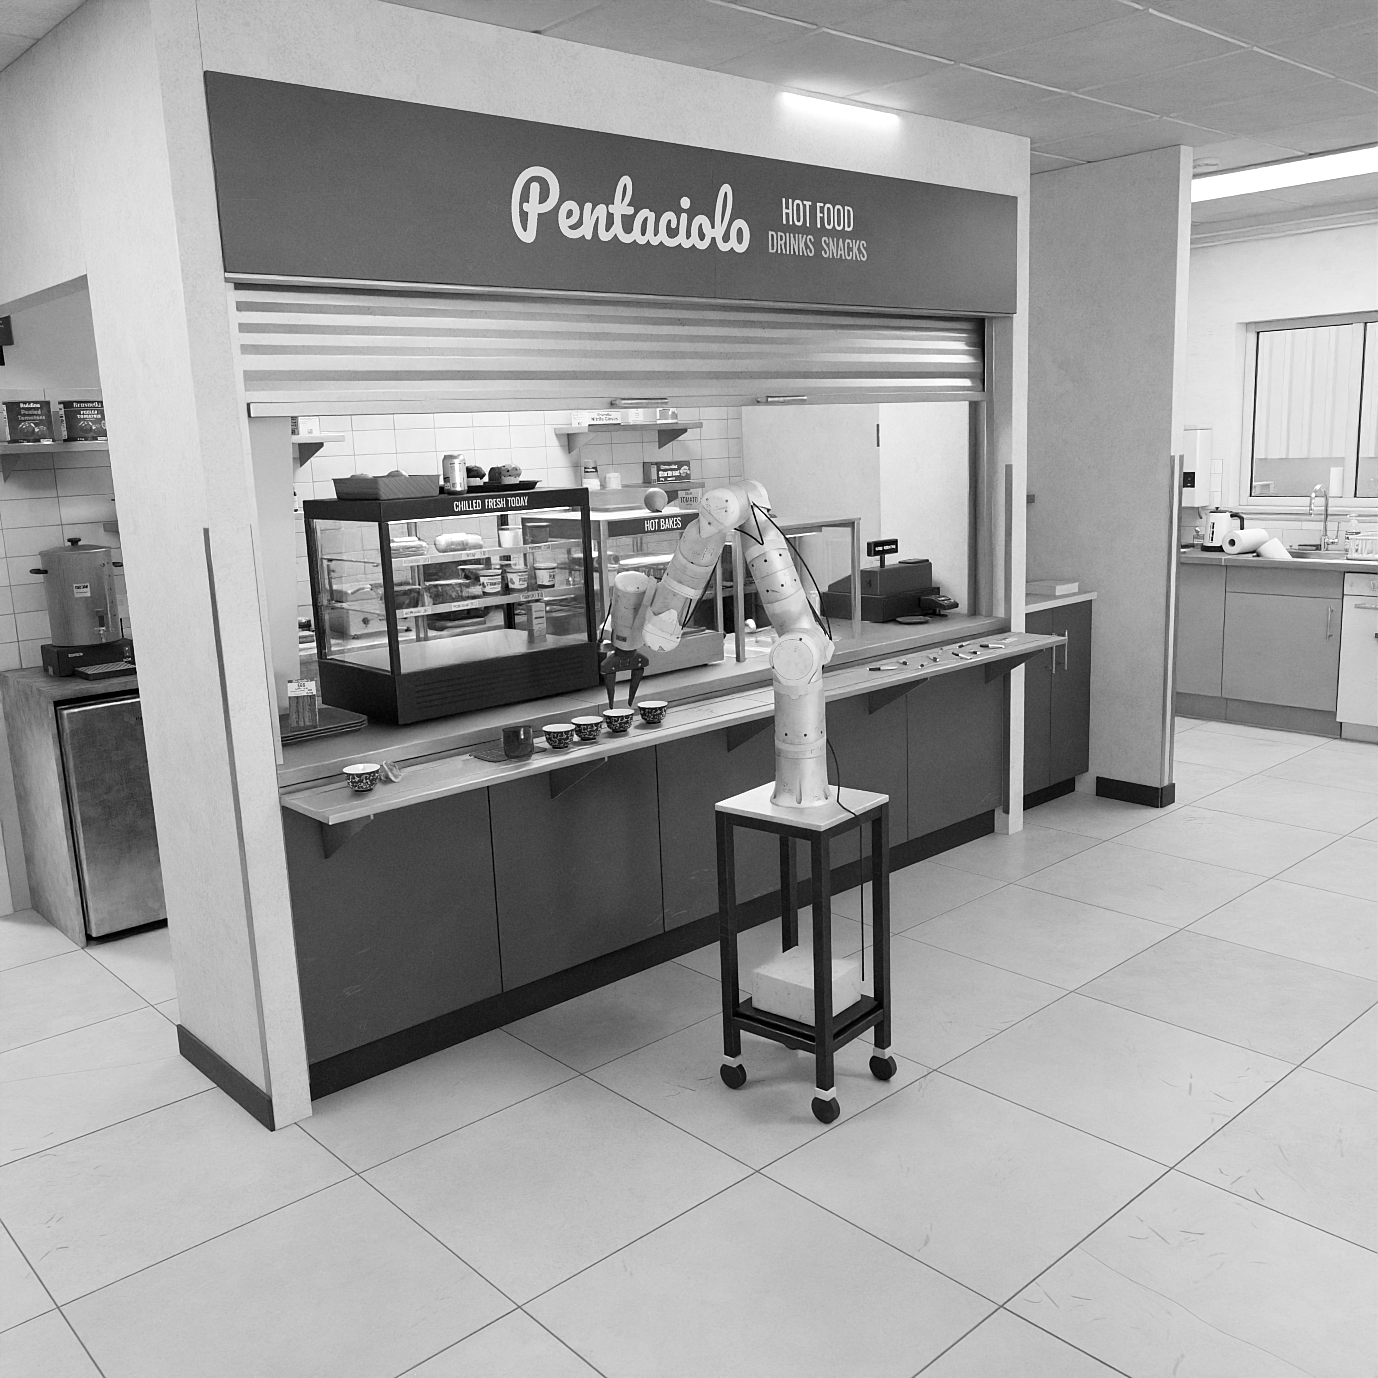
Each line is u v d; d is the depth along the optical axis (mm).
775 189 3959
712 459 6948
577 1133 3148
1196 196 6172
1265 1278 2521
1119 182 5254
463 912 3558
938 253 4516
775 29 3395
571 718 3713
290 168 2941
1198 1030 3545
